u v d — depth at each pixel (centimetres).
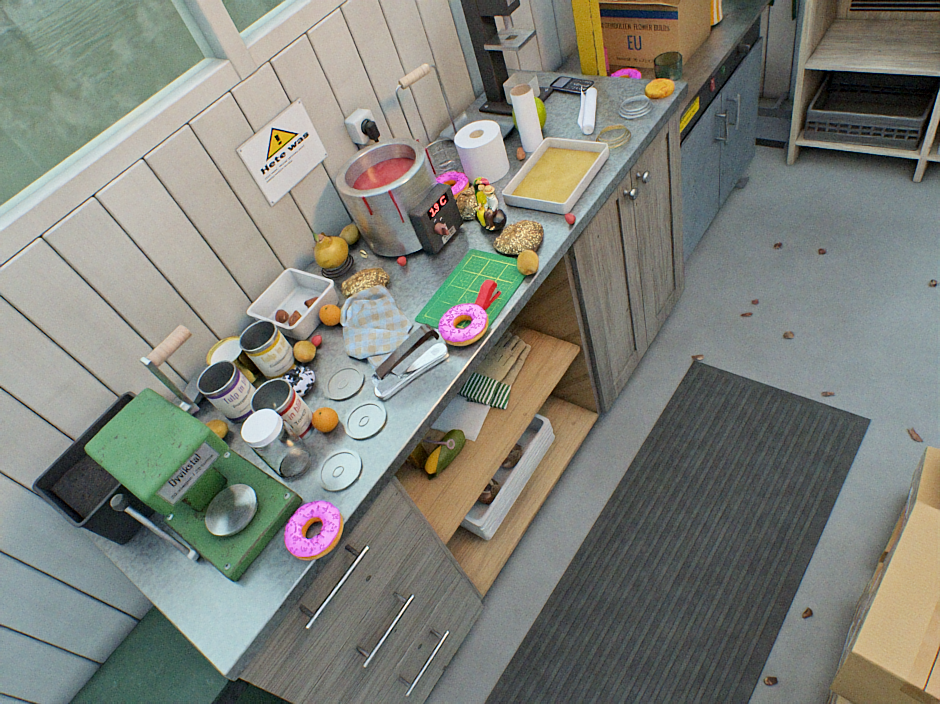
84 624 146.2
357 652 133.7
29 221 113.5
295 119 148.7
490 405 175.8
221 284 147.2
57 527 134.3
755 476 189.1
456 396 181.8
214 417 138.6
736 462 193.2
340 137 160.9
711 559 177.4
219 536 112.6
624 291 189.4
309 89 149.6
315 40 147.0
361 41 157.0
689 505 188.8
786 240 244.9
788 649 159.6
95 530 116.2
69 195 117.3
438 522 158.2
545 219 150.5
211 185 137.9
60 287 120.4
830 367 205.7
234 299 151.2
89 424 132.9
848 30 243.7
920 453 181.0
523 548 195.4
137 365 137.2
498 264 144.4
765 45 287.1
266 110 142.7
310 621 111.5
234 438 132.9
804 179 263.2
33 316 118.3
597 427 215.3
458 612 165.9
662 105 167.0
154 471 95.5
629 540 187.0
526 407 173.1
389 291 147.0
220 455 101.4
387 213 145.4
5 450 121.6
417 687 160.6
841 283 225.3
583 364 188.2
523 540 197.0
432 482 166.1
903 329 207.2
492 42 173.8
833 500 178.7
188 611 109.8
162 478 94.6
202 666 143.1
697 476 194.0
